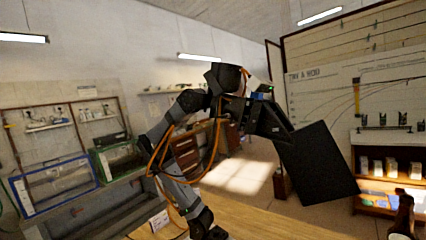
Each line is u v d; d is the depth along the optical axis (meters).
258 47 6.563
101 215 2.223
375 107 1.535
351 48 1.556
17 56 1.658
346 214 1.545
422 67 1.265
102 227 1.959
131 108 2.626
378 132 1.460
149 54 2.896
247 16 4.094
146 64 2.848
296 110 2.027
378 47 1.427
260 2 3.524
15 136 1.629
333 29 1.609
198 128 3.029
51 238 1.803
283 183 1.894
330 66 1.693
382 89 1.470
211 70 0.369
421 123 1.267
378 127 1.438
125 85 2.563
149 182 2.443
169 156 0.538
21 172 1.561
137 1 2.739
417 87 1.313
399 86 1.388
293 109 2.047
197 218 0.487
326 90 1.771
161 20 3.104
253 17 4.204
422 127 1.268
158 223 0.692
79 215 2.030
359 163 1.510
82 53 2.131
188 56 2.926
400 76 1.368
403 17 1.274
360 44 1.505
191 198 0.510
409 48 1.289
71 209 1.620
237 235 0.596
